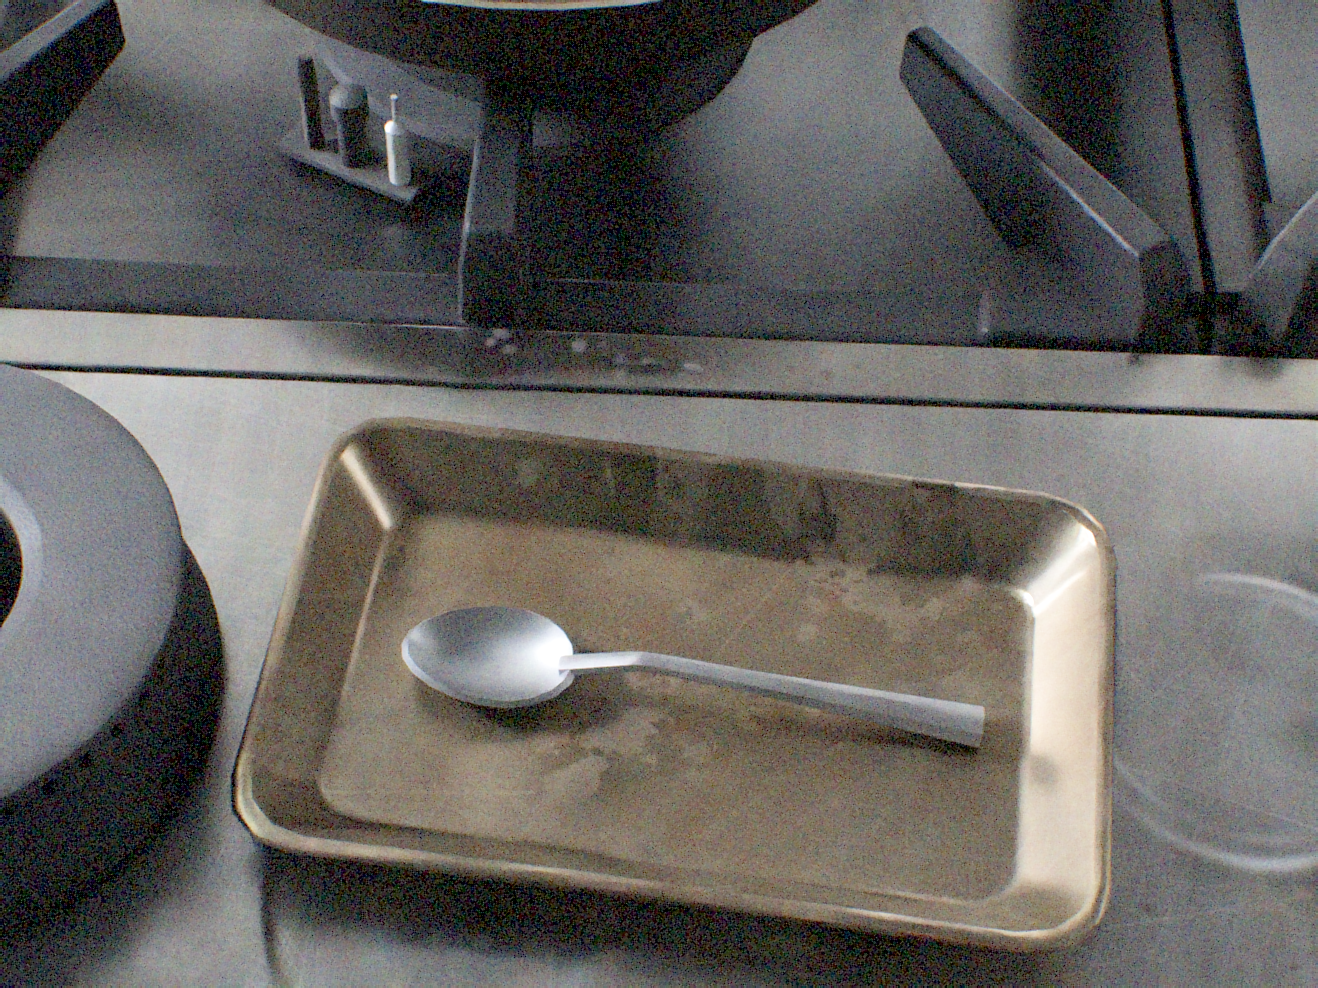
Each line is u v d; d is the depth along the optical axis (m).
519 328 0.663
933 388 0.646
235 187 0.763
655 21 0.640
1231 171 0.690
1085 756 0.555
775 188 0.767
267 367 0.646
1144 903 0.550
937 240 0.754
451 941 0.540
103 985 0.533
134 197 0.759
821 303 0.669
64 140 0.774
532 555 0.605
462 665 0.581
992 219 0.695
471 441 0.608
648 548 0.607
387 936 0.541
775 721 0.575
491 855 0.536
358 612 0.590
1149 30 0.727
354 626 0.588
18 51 0.684
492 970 0.536
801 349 0.654
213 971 0.535
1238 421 0.640
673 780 0.564
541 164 0.772
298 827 0.540
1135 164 0.694
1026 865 0.550
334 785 0.562
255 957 0.537
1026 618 0.595
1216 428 0.639
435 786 0.562
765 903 0.526
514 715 0.575
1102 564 0.586
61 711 0.523
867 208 0.762
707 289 0.671
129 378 0.643
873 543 0.603
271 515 0.615
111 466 0.566
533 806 0.559
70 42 0.691
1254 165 0.698
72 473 0.564
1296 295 0.645
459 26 0.639
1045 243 0.676
